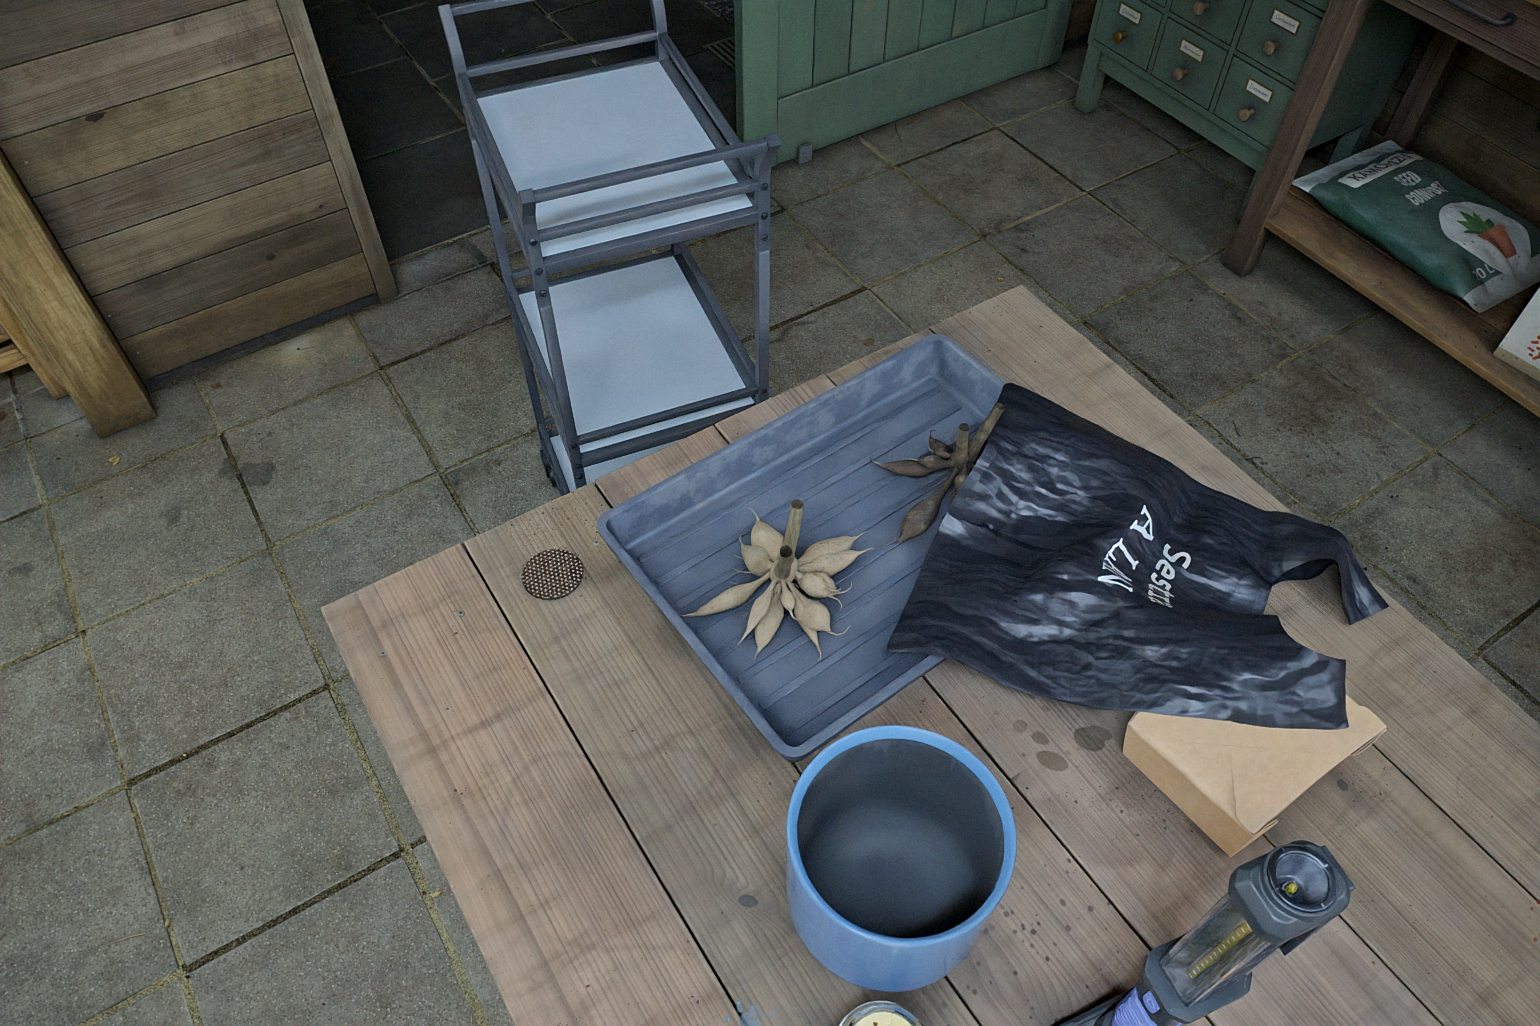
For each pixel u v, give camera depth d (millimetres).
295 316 2429
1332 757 892
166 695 1889
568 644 1032
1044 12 3019
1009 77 3122
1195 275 2614
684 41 3269
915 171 2867
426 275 2593
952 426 1206
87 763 1808
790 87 2715
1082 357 1279
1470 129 2541
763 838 915
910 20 2782
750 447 1133
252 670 1922
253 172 2156
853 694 998
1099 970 849
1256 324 2507
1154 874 897
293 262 2337
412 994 1587
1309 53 2204
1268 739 895
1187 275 2614
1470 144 2556
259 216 2225
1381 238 2362
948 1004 833
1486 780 949
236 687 1901
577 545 1104
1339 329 2501
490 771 951
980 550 1076
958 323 1314
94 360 2136
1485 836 917
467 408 2322
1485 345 2220
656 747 966
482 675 1011
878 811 897
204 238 2190
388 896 1676
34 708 1872
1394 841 915
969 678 1012
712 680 1009
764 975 846
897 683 951
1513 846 912
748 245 2669
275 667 1927
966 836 850
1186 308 2538
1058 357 1279
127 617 1990
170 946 1625
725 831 919
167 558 2073
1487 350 2211
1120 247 2676
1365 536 2125
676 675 1012
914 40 2837
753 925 870
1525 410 2342
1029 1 2972
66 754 1818
